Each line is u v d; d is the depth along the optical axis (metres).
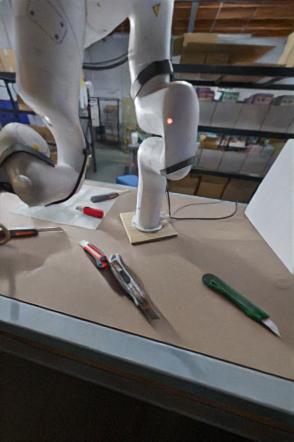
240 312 0.328
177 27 5.491
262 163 1.938
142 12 0.216
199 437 0.665
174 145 0.299
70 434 0.648
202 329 0.295
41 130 3.085
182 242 0.509
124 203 0.715
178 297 0.346
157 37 0.243
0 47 3.632
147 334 0.281
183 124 0.278
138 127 3.373
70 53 0.193
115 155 5.688
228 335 0.290
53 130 0.281
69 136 0.280
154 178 0.432
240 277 0.406
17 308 0.303
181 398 0.576
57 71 0.191
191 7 4.815
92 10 0.235
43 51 0.177
